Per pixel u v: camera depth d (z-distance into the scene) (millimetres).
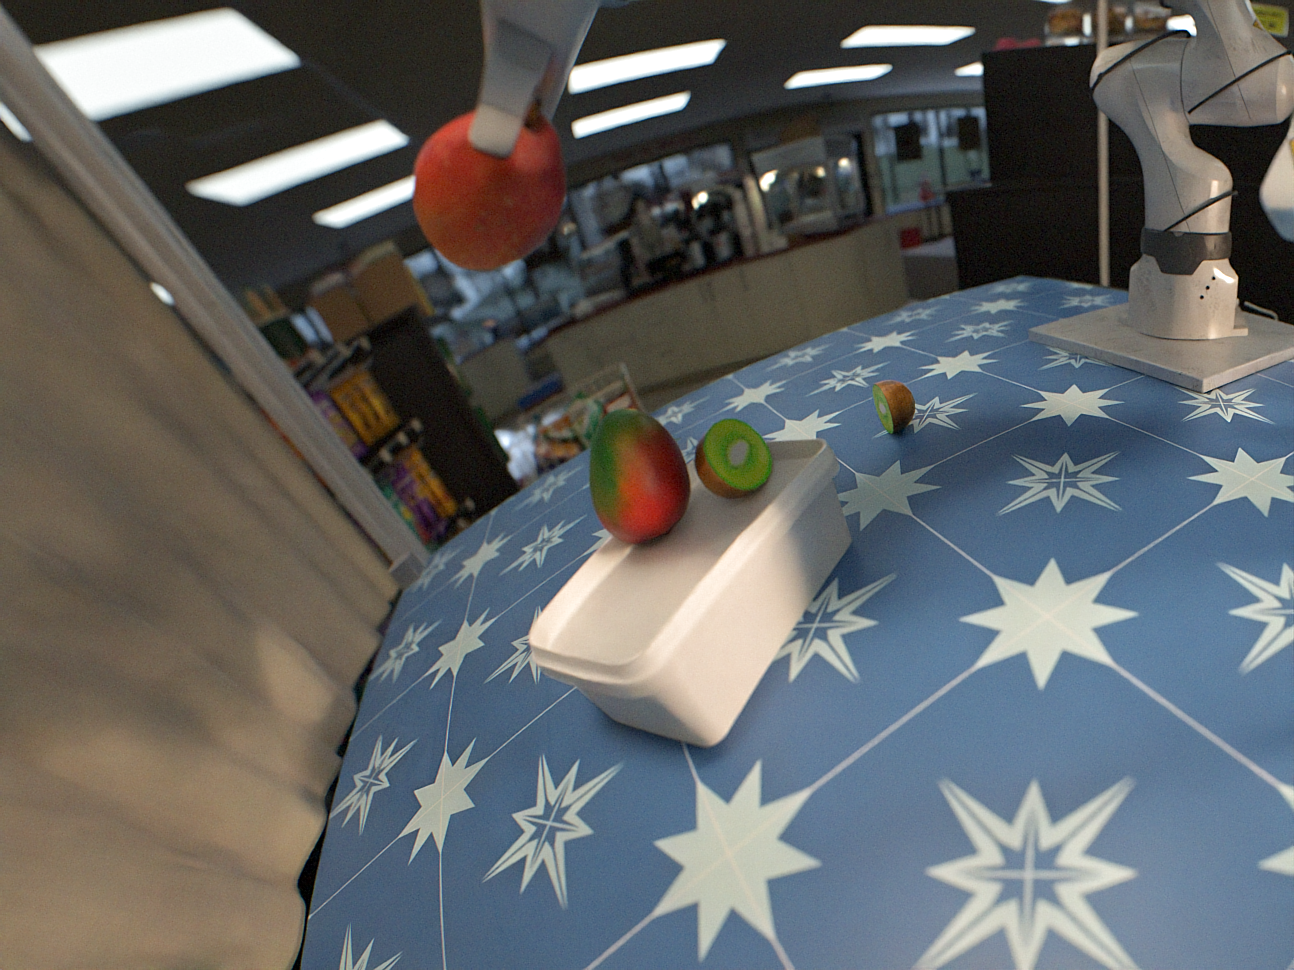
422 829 196
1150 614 340
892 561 374
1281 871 233
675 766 256
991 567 369
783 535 303
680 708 238
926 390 590
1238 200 1286
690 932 197
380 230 1819
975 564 371
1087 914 221
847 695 295
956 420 528
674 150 4083
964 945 209
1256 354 625
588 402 1201
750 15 1807
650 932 193
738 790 250
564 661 205
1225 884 230
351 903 147
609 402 1223
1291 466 467
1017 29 3386
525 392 3765
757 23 1959
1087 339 653
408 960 141
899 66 4103
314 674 207
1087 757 273
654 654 209
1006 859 236
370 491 320
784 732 276
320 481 393
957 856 236
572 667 206
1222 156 1196
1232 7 345
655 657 210
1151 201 549
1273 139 1143
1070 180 1263
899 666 310
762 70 2950
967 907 220
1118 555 378
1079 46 965
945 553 380
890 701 293
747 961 193
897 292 4081
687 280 2715
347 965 123
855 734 278
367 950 134
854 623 333
